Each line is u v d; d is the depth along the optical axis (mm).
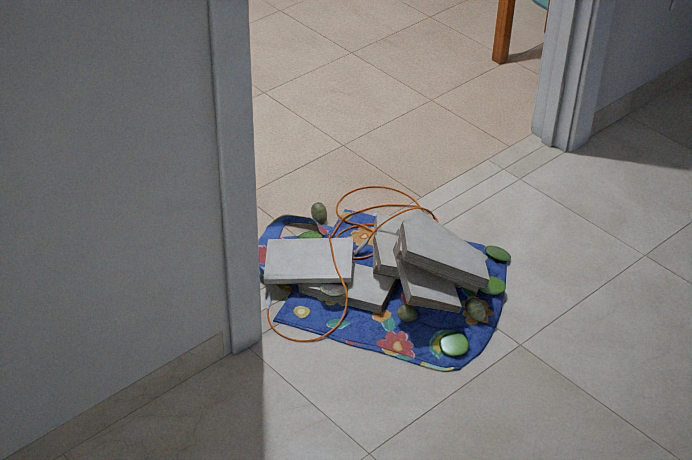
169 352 1993
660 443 1972
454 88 2845
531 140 2674
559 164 2602
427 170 2574
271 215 2438
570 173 2576
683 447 1966
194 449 1942
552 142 2645
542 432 1986
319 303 2216
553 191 2523
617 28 2518
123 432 1968
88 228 1705
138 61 1608
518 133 2695
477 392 2056
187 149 1767
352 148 2635
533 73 2905
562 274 2309
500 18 2859
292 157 2603
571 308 2233
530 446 1962
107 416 1960
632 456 1949
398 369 2096
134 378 1962
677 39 2751
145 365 1965
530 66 2931
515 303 2240
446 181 2544
